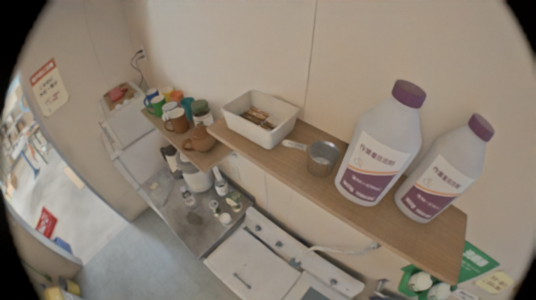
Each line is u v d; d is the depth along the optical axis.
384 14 0.244
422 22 0.210
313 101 0.465
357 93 0.376
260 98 0.522
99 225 1.726
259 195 1.073
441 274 0.242
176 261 1.608
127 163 1.087
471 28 0.154
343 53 0.341
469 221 0.322
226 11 0.443
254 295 0.829
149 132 1.162
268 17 0.387
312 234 0.942
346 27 0.302
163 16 0.636
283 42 0.410
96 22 0.748
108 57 0.980
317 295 0.824
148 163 1.239
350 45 0.321
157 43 0.815
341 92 0.400
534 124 0.118
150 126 1.140
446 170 0.230
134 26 0.894
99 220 1.770
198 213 1.111
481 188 0.270
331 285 0.833
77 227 1.630
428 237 0.297
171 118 0.749
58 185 2.002
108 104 0.940
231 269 0.916
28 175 1.987
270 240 1.030
